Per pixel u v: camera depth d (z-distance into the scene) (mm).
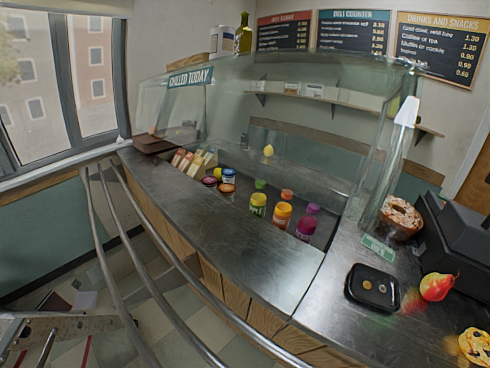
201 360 611
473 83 483
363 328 203
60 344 407
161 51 973
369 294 263
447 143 784
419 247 349
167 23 874
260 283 311
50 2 282
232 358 644
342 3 864
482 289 150
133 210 1321
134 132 1107
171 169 749
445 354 107
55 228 735
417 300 219
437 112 772
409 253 349
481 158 620
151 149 891
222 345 712
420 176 1022
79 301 688
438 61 606
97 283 869
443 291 176
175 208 505
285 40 1375
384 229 431
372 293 264
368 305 244
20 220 507
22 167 512
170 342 673
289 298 280
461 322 139
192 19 995
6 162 415
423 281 229
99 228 1066
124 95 973
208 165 998
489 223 158
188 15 949
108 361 453
